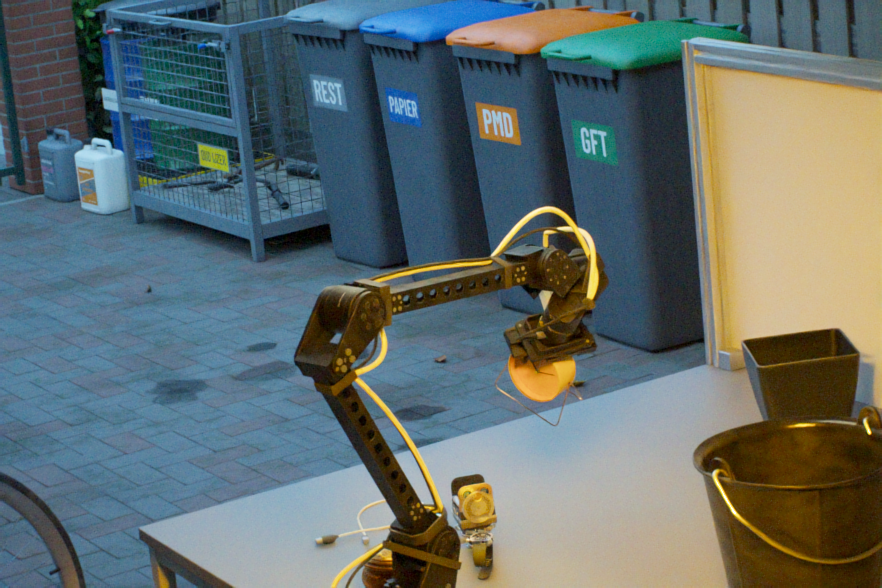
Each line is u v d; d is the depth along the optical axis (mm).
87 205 10973
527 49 7982
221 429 7507
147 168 11070
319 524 4093
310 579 3843
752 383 4303
